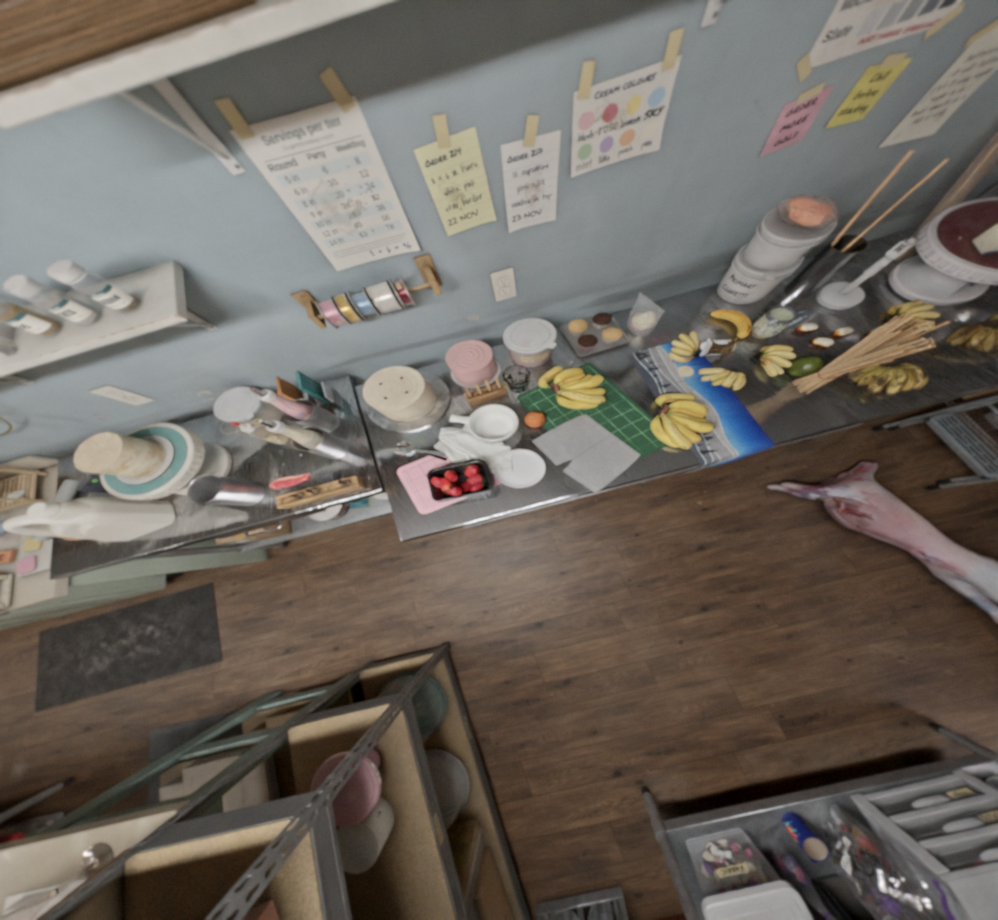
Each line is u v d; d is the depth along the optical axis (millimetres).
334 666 1716
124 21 295
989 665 1397
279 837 638
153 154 505
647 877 1326
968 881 881
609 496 1812
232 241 654
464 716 1503
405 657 1613
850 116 720
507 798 1459
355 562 1874
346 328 963
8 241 565
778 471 1744
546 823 1416
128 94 358
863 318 987
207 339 875
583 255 919
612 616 1629
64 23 288
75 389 929
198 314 795
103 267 642
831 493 1527
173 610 1915
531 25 474
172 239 624
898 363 902
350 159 572
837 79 644
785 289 1042
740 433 925
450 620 1716
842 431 1767
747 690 1472
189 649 1832
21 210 530
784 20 538
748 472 1761
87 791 1677
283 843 621
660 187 775
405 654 1692
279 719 1469
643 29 507
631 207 808
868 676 1435
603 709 1516
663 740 1454
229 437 1138
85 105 443
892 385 869
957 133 837
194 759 1220
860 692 1422
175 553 1355
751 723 1435
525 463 969
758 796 1359
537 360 1030
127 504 955
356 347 1055
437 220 717
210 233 631
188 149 509
